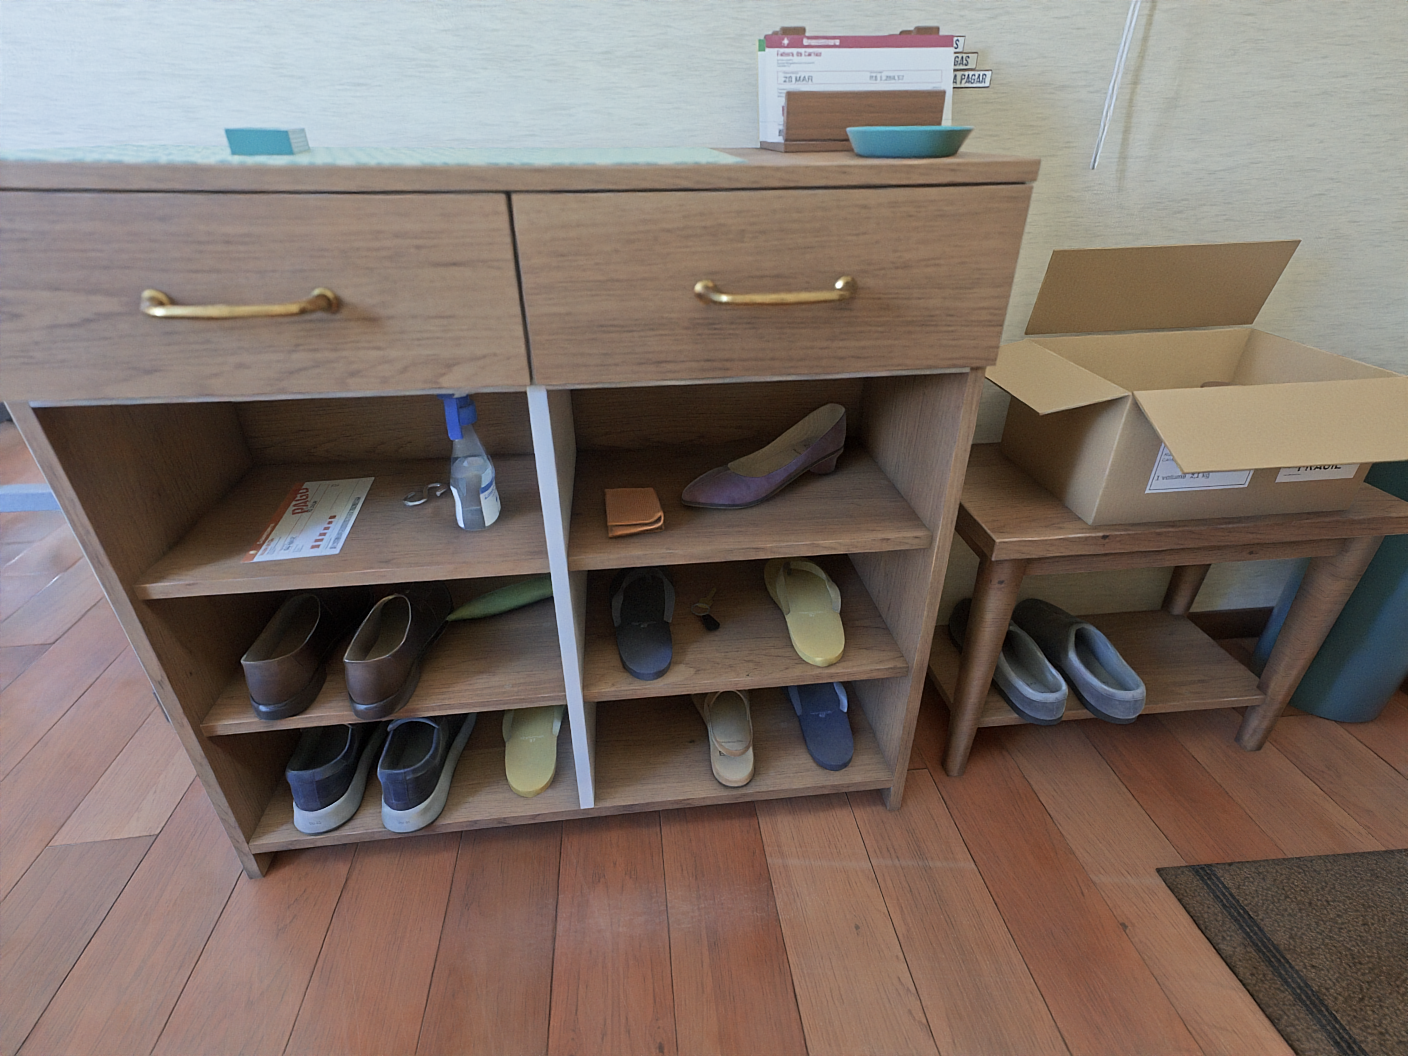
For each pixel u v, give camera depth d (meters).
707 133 0.879
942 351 0.694
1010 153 0.931
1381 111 0.961
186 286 0.593
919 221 0.632
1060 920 0.919
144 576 0.770
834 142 0.762
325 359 0.633
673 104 0.860
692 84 0.853
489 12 0.799
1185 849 1.008
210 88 0.806
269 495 0.932
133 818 1.061
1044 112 0.912
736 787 1.012
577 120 0.857
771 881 0.965
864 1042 0.801
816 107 0.744
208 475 0.900
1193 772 1.124
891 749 1.027
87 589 1.570
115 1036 0.817
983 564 0.947
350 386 0.647
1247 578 1.339
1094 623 1.268
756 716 1.131
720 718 1.107
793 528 0.852
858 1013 0.825
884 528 0.851
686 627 1.008
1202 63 0.907
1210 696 1.111
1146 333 1.037
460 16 0.798
